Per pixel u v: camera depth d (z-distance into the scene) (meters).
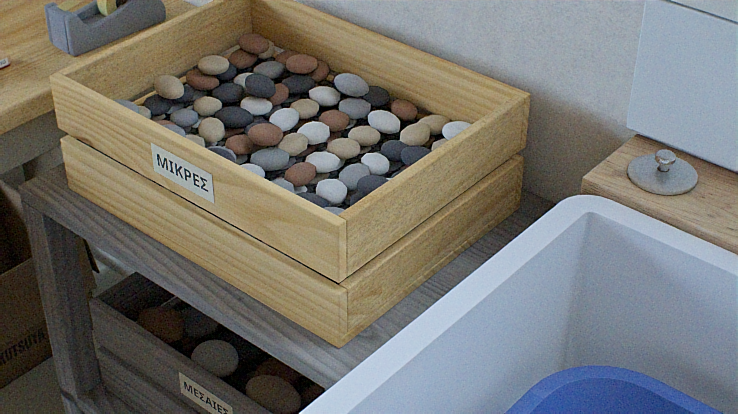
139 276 1.498
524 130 1.264
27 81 1.441
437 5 1.325
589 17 1.195
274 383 1.383
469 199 1.227
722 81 1.115
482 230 1.278
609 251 1.130
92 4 1.535
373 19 1.402
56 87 1.271
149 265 1.243
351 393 0.921
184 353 1.520
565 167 1.308
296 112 1.327
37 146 1.496
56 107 1.291
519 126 1.251
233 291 1.208
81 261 1.832
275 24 1.449
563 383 1.087
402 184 1.109
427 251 1.199
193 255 1.240
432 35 1.351
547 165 1.324
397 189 1.106
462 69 1.284
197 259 1.238
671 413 1.072
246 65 1.424
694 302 1.089
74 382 1.513
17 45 1.517
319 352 1.134
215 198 1.162
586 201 1.134
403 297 1.197
